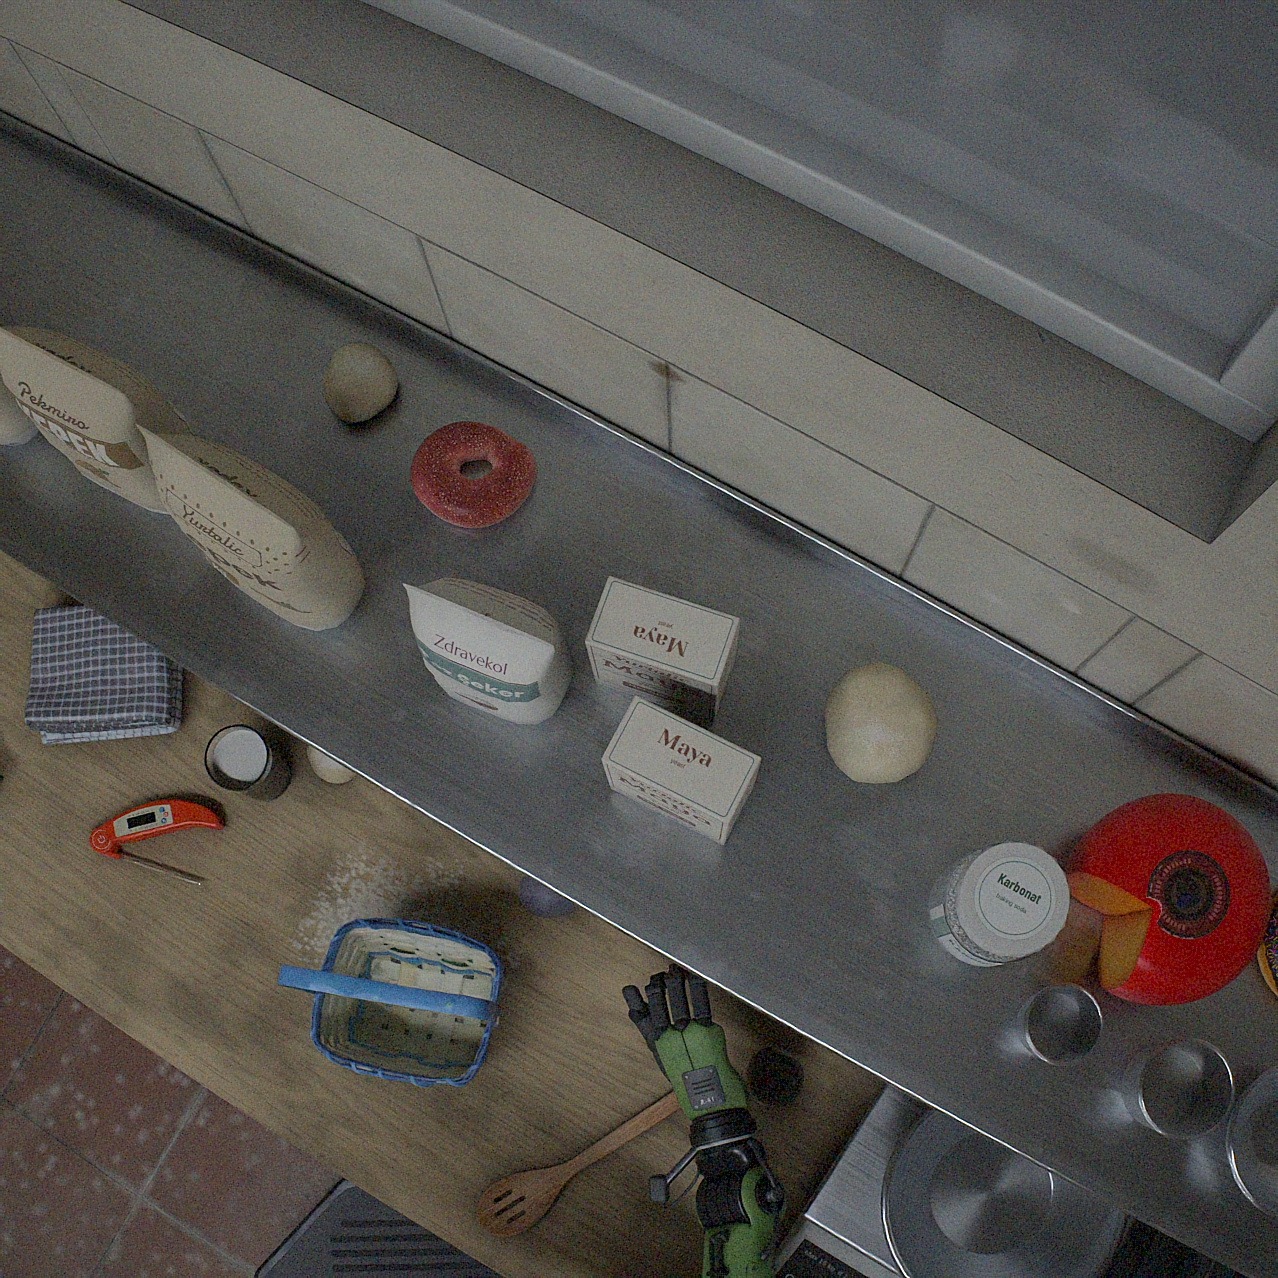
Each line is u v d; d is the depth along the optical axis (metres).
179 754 1.704
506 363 1.202
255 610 1.199
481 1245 1.561
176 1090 2.461
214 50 0.939
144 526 1.220
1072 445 0.841
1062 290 0.821
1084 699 1.145
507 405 1.234
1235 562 0.825
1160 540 0.855
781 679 1.171
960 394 0.851
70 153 1.275
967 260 0.837
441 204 0.983
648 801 1.113
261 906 1.659
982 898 1.008
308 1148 1.592
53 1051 2.481
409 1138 1.592
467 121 0.905
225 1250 2.392
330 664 1.186
